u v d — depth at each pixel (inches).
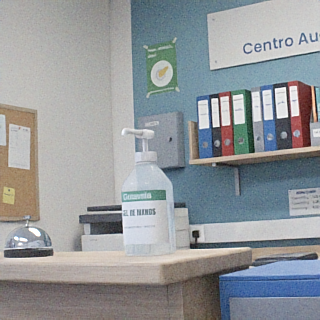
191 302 33.20
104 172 144.76
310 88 123.93
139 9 150.59
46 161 127.74
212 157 124.07
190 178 138.80
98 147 144.00
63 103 134.94
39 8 131.33
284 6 132.78
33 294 37.03
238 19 137.27
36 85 127.90
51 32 134.05
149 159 37.73
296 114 117.25
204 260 34.44
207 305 34.66
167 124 139.40
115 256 37.38
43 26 131.90
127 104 148.72
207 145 124.84
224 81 137.94
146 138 38.42
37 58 129.12
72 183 134.16
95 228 129.09
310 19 129.82
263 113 120.29
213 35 139.56
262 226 127.83
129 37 150.87
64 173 132.27
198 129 126.22
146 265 30.99
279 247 127.15
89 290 35.16
